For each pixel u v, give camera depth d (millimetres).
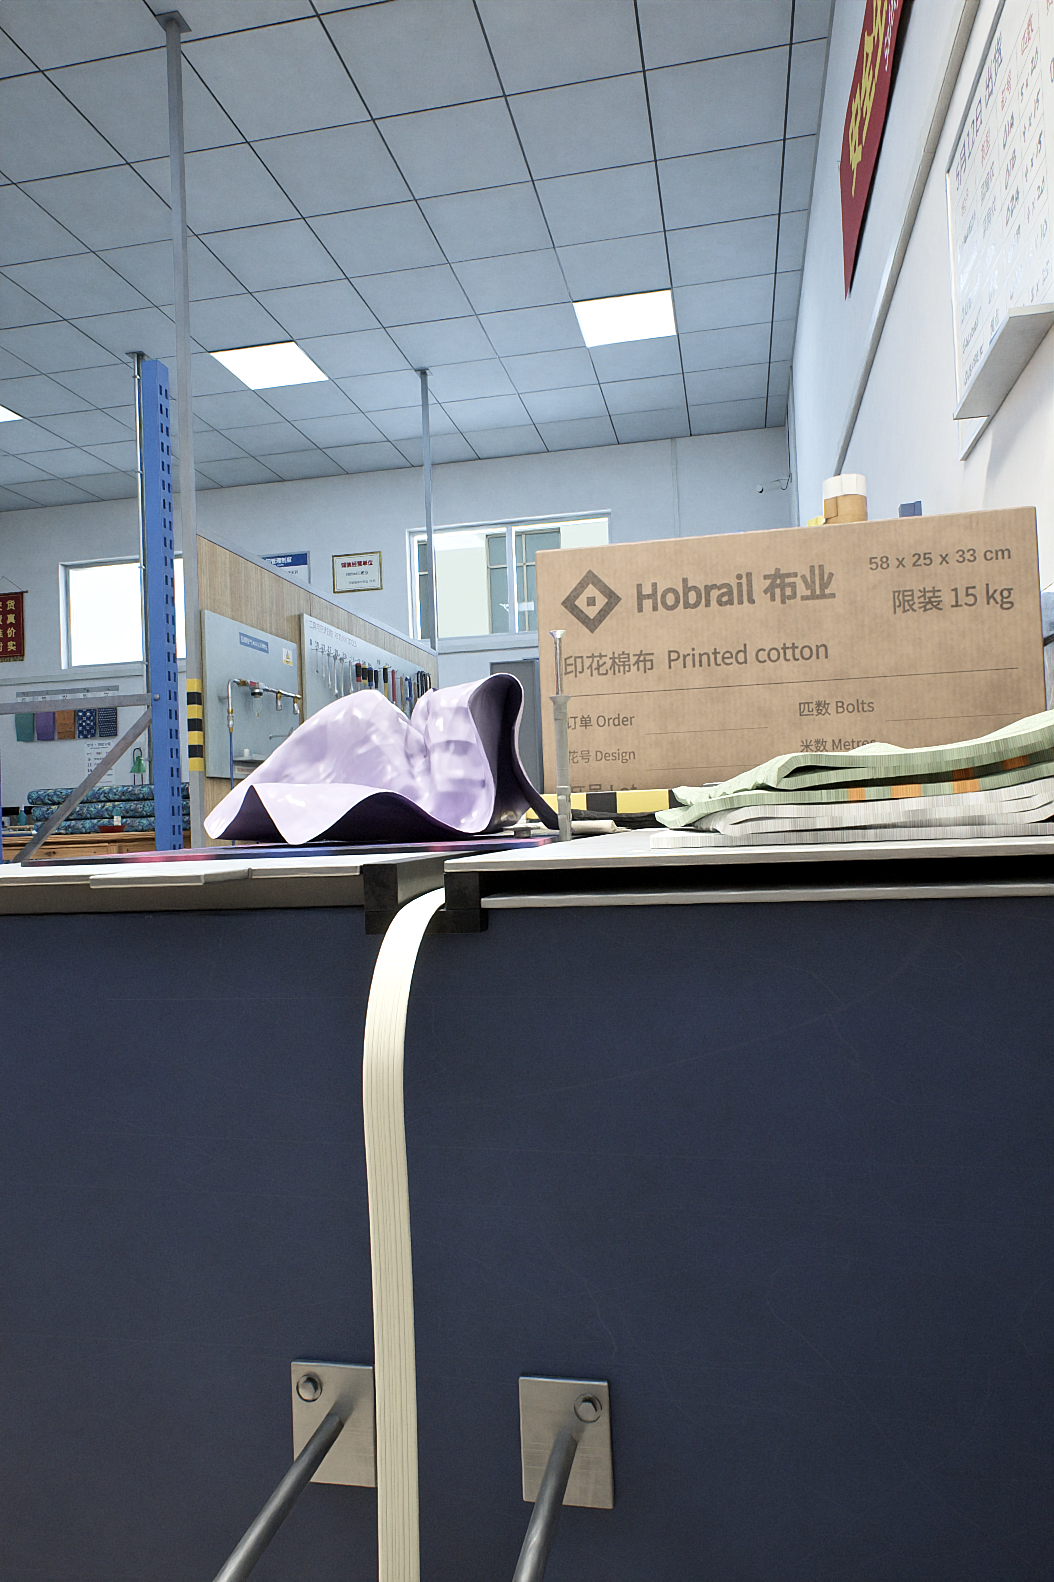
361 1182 350
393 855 421
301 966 356
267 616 4467
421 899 350
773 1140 324
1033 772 348
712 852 320
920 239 2530
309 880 366
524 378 7218
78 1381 369
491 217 5287
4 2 3822
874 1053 318
